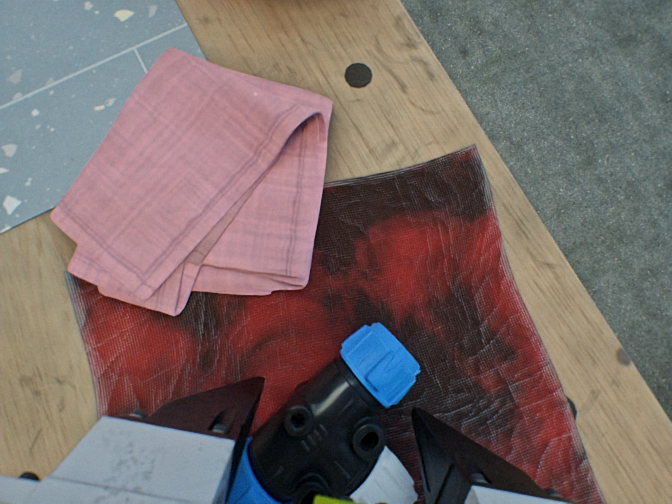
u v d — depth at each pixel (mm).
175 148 187
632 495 182
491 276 197
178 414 116
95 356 187
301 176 191
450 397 187
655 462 184
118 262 181
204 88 184
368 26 222
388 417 185
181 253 183
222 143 188
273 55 217
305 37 220
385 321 192
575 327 195
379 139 210
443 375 188
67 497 79
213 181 187
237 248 187
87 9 219
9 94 209
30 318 190
